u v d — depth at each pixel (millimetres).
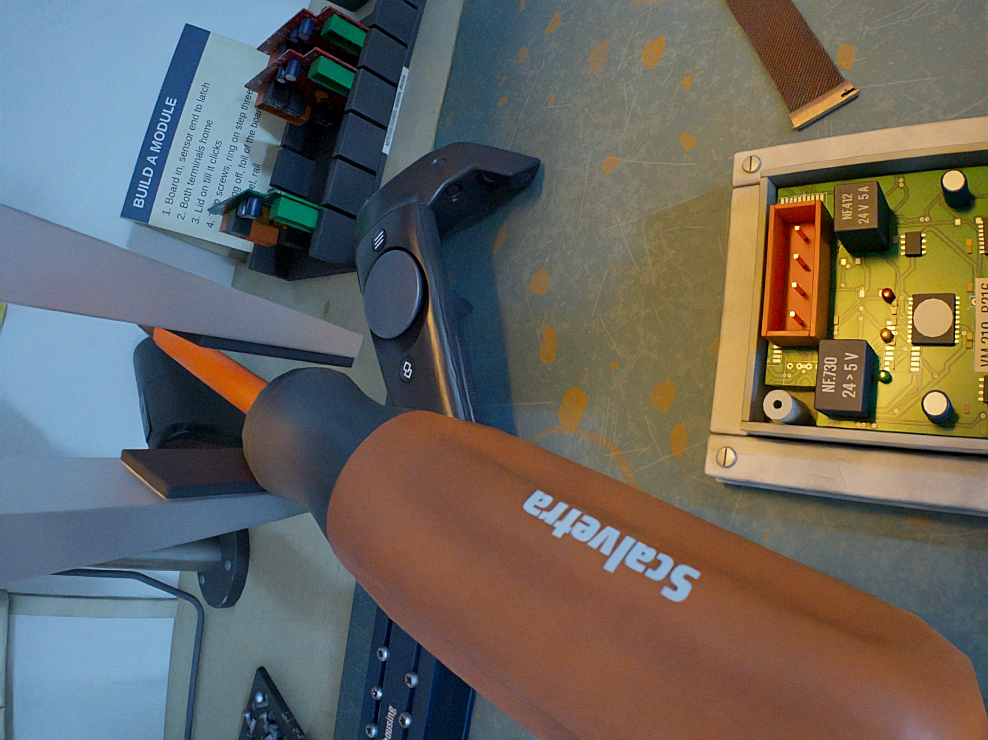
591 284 224
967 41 140
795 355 147
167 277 71
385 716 223
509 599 56
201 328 78
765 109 186
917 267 129
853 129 163
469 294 272
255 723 323
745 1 197
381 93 348
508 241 261
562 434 220
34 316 390
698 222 197
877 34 161
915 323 126
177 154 407
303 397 86
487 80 297
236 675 367
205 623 415
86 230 414
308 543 330
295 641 322
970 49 139
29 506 64
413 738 209
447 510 64
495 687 61
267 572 359
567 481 67
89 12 397
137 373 389
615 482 67
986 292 116
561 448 219
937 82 146
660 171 212
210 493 87
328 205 331
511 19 294
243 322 84
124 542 75
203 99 414
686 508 180
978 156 118
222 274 495
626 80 231
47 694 386
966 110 139
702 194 198
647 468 193
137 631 443
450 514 63
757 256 153
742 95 193
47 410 398
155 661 452
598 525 56
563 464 70
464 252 281
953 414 118
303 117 390
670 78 216
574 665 50
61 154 396
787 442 148
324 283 376
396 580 63
